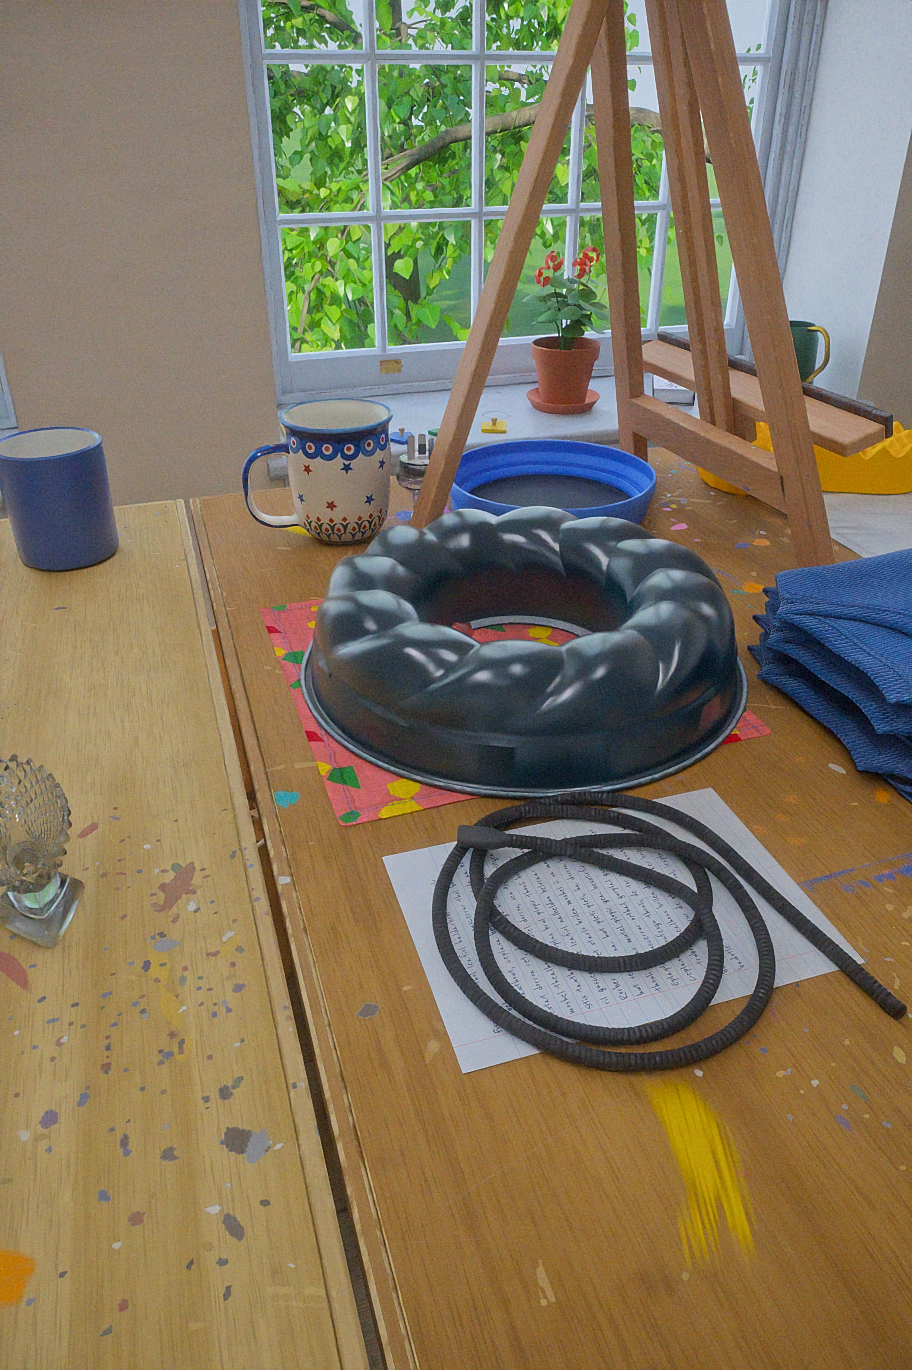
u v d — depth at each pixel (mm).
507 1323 289
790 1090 356
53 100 1476
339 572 596
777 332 649
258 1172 330
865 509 847
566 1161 333
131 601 702
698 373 786
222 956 413
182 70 1506
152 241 1611
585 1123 345
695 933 414
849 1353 281
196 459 1811
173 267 1640
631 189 751
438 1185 326
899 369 2183
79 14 1434
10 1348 283
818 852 467
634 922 428
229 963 410
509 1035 377
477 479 888
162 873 457
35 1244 309
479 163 2073
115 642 650
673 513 843
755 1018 378
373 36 1898
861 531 805
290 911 436
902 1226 313
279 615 680
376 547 628
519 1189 324
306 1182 328
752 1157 334
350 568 592
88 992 396
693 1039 376
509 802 502
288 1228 313
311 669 613
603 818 483
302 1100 354
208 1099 354
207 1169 331
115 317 1651
